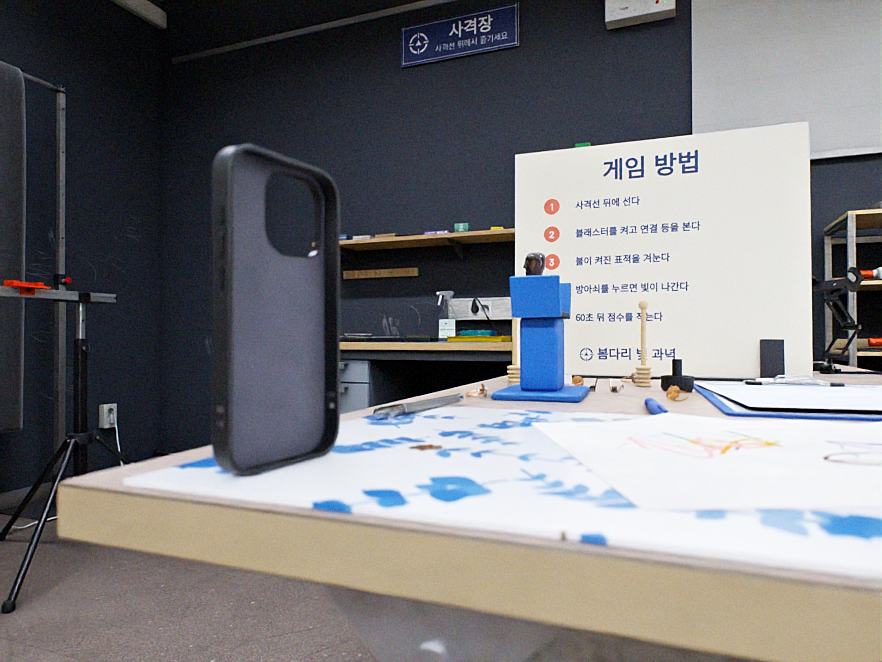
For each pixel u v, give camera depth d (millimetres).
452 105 2829
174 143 3472
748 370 838
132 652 1463
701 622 168
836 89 2237
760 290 835
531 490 239
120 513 252
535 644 206
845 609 156
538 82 2676
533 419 441
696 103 2416
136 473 284
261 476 264
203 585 1853
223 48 3329
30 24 2809
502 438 360
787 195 827
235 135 3307
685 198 873
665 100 2477
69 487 264
